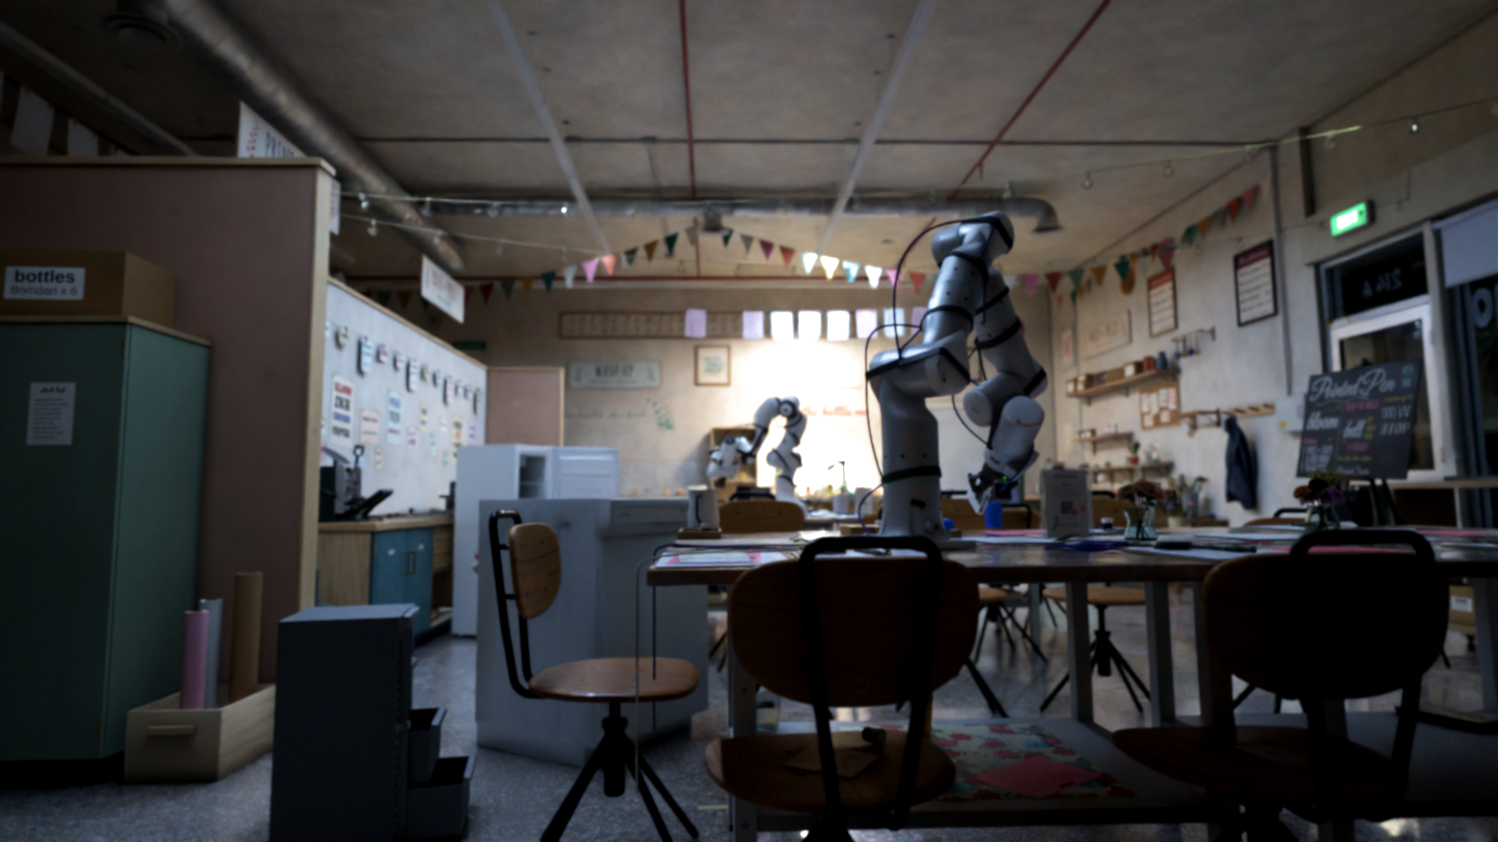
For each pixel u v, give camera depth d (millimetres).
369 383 5510
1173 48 5291
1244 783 1274
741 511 3303
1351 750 1430
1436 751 1948
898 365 1794
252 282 3171
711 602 4704
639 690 1794
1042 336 11156
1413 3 4826
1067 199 7977
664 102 5953
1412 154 5497
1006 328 2015
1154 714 2273
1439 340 5209
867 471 10896
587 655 2727
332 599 4191
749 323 9030
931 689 1246
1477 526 5037
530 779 2598
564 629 2793
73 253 2789
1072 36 5142
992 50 5296
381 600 4309
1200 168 7245
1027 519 4324
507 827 2219
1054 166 7173
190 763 2603
